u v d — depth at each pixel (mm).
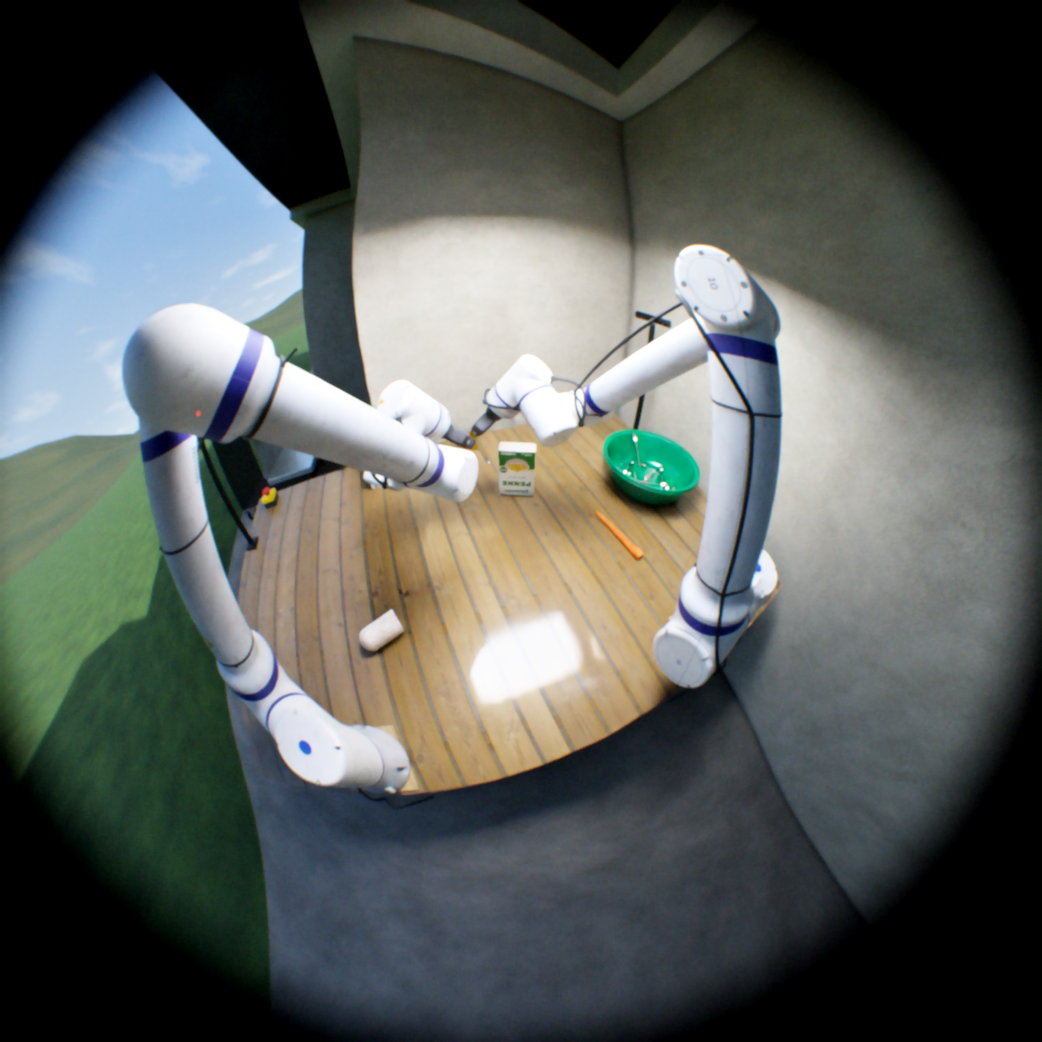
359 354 2619
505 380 764
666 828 550
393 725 558
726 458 318
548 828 739
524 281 1054
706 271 192
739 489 313
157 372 56
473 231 812
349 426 322
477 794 922
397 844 566
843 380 322
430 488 587
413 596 838
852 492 418
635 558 921
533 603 824
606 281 1143
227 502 780
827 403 456
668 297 1021
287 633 709
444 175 516
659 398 1387
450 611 807
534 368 718
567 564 915
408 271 861
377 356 1062
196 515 218
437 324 1072
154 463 123
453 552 952
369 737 448
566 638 745
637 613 783
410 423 631
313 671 638
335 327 2297
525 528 1020
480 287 1019
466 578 884
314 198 939
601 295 1196
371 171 360
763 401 242
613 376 624
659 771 908
